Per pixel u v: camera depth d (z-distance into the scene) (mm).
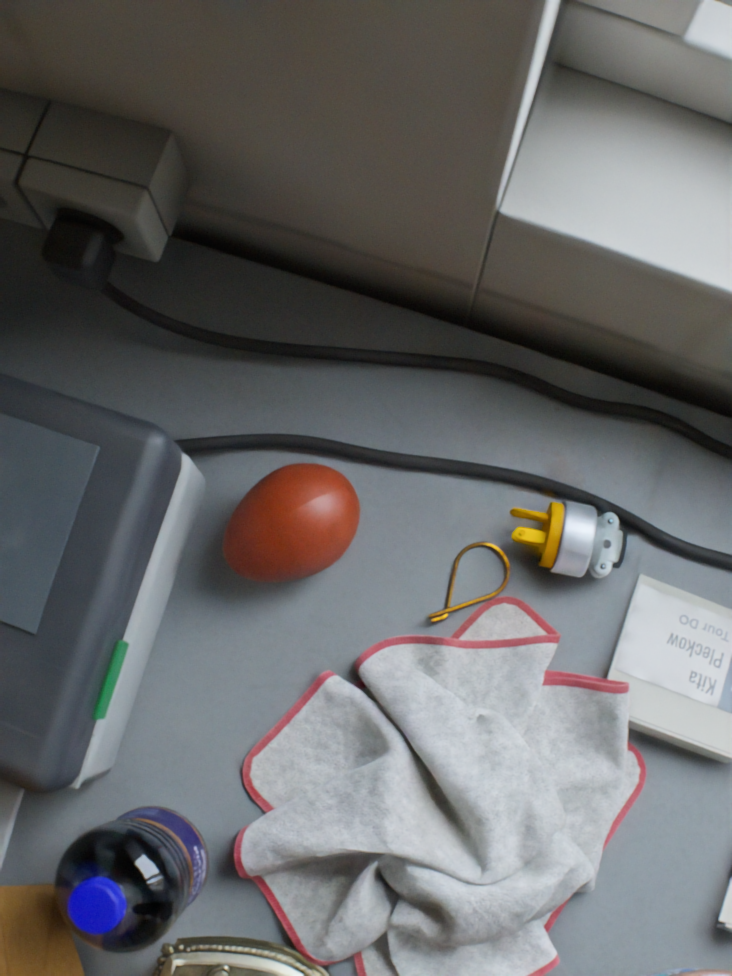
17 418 545
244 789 656
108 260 606
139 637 614
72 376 692
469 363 685
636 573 674
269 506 623
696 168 554
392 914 625
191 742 660
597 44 528
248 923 645
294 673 666
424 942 637
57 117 575
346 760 656
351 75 463
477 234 583
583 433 687
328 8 416
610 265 564
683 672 653
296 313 698
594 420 688
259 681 666
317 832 620
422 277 670
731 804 654
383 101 477
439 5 391
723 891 646
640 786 654
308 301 699
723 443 679
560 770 649
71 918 486
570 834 645
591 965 641
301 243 680
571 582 674
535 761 631
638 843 651
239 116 534
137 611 600
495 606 668
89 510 539
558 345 706
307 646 669
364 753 653
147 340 695
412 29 413
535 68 431
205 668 667
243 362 693
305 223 646
